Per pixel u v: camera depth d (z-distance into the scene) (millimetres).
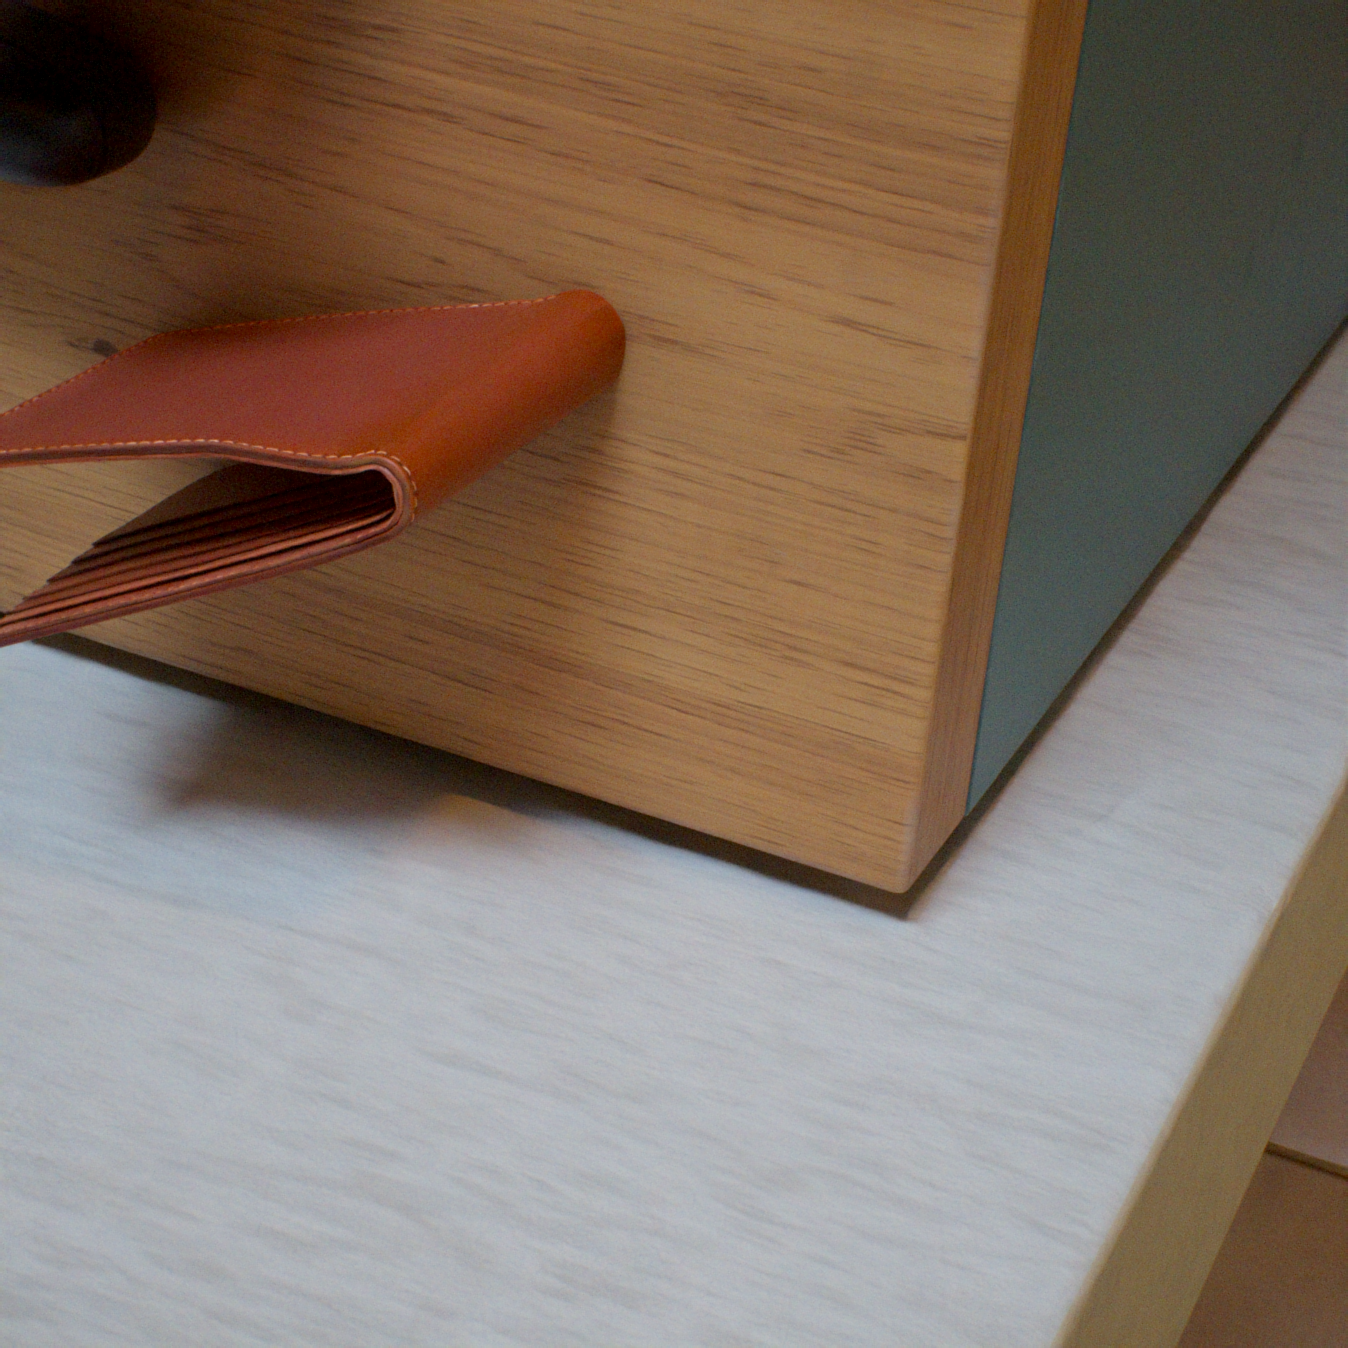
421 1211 501
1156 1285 588
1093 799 653
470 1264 489
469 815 624
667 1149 522
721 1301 486
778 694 576
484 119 550
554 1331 476
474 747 618
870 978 579
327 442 500
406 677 619
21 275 619
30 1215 492
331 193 574
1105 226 587
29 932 570
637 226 545
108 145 554
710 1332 479
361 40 555
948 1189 519
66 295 616
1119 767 668
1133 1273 549
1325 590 766
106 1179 503
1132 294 627
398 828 617
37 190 607
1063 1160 529
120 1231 490
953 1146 530
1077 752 672
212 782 628
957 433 533
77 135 547
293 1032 546
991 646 596
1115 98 565
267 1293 479
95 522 640
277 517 535
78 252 609
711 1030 558
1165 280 655
